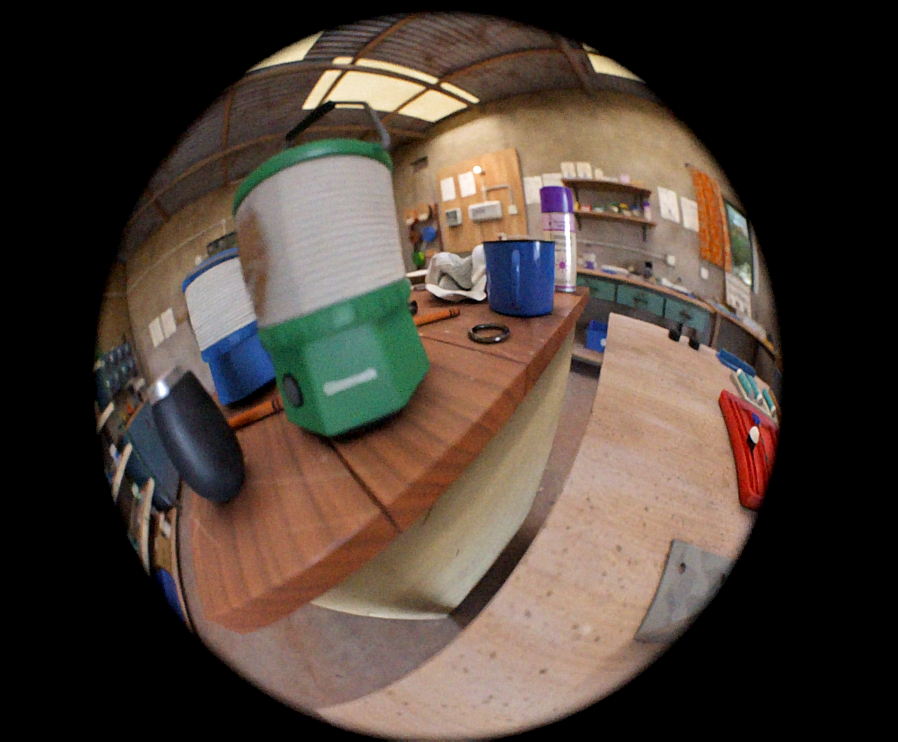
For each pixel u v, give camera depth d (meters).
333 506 0.071
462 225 2.421
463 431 0.100
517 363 0.143
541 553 0.075
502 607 0.058
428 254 2.917
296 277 0.065
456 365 0.152
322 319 0.074
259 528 0.058
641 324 0.277
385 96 0.946
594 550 0.066
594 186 1.143
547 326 0.192
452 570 0.240
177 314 1.133
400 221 3.124
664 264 1.051
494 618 0.054
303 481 0.082
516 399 0.140
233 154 0.645
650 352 0.198
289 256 0.061
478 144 1.665
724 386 0.097
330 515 0.068
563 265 0.297
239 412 0.139
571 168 1.122
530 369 0.147
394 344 0.102
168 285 0.894
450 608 0.422
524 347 0.161
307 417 0.094
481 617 0.055
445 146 1.912
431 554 0.165
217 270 0.097
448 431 0.101
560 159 1.246
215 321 0.110
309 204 0.055
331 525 0.064
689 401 0.114
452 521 0.173
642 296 0.970
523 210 1.825
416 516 0.089
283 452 0.098
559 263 0.299
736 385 0.080
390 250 0.087
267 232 0.054
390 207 0.085
